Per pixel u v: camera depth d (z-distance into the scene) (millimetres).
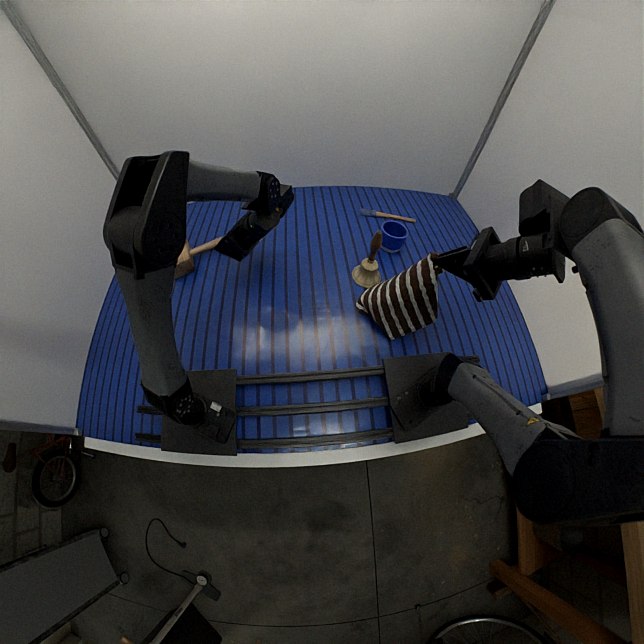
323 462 418
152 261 180
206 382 451
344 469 1108
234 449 400
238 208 716
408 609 730
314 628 701
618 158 165
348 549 923
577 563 535
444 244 651
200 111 434
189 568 832
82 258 464
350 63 350
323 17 240
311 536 958
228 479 1076
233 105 440
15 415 246
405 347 510
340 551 919
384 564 873
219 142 547
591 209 99
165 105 384
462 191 723
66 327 420
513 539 839
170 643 439
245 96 421
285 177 718
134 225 155
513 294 580
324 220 679
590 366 319
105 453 1071
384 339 517
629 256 68
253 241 483
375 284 534
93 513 889
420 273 382
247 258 615
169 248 200
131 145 460
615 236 77
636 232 69
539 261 179
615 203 81
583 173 247
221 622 690
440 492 1029
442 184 732
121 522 898
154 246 175
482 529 901
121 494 976
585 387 323
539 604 406
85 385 462
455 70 324
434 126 508
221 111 450
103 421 427
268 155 624
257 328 528
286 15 232
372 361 497
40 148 240
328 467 1113
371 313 508
